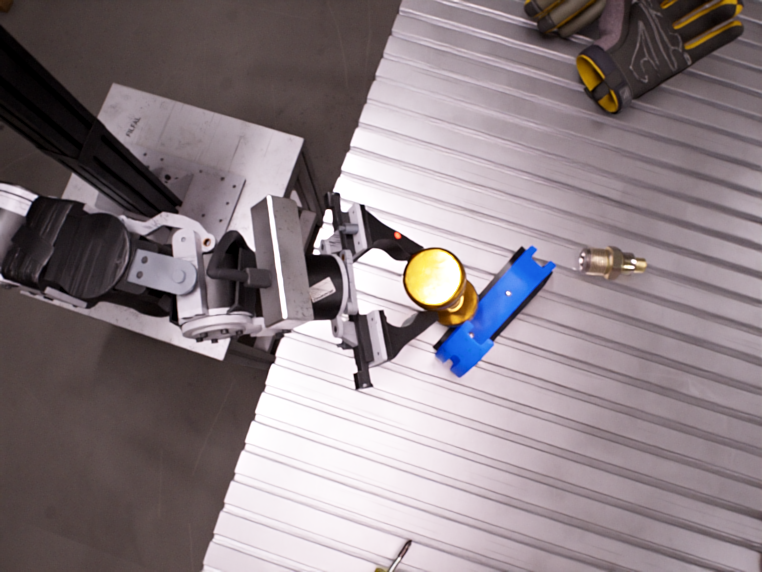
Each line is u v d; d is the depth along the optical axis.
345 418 0.647
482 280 0.673
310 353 0.656
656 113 0.725
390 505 0.625
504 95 0.718
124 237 0.397
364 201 0.690
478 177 0.697
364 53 1.619
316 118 1.580
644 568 0.613
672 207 0.691
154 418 1.427
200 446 1.415
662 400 0.647
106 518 1.381
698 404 0.658
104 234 0.402
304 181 1.182
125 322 0.997
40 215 0.441
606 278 0.657
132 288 0.389
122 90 1.081
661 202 0.692
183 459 1.409
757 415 0.644
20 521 1.378
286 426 0.652
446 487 0.629
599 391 0.649
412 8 0.740
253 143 1.061
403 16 0.738
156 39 1.625
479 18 0.738
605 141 0.707
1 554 1.363
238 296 0.393
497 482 0.630
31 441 1.414
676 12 0.657
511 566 0.625
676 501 0.627
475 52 0.729
